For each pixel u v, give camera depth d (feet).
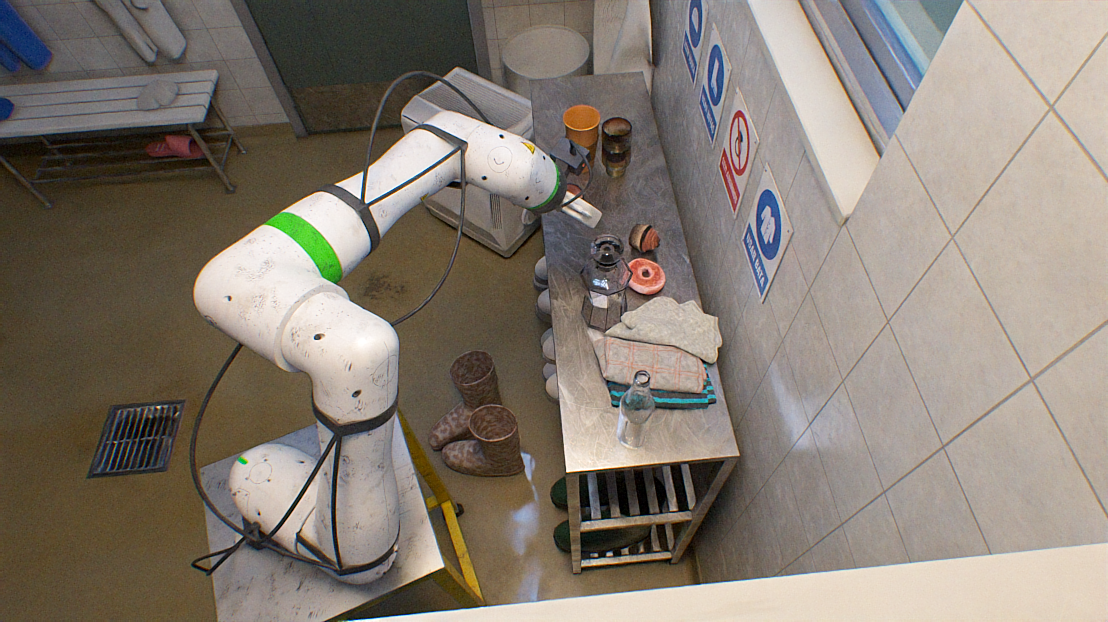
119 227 9.288
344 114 9.989
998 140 1.714
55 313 8.465
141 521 6.905
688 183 5.252
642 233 4.611
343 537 2.989
